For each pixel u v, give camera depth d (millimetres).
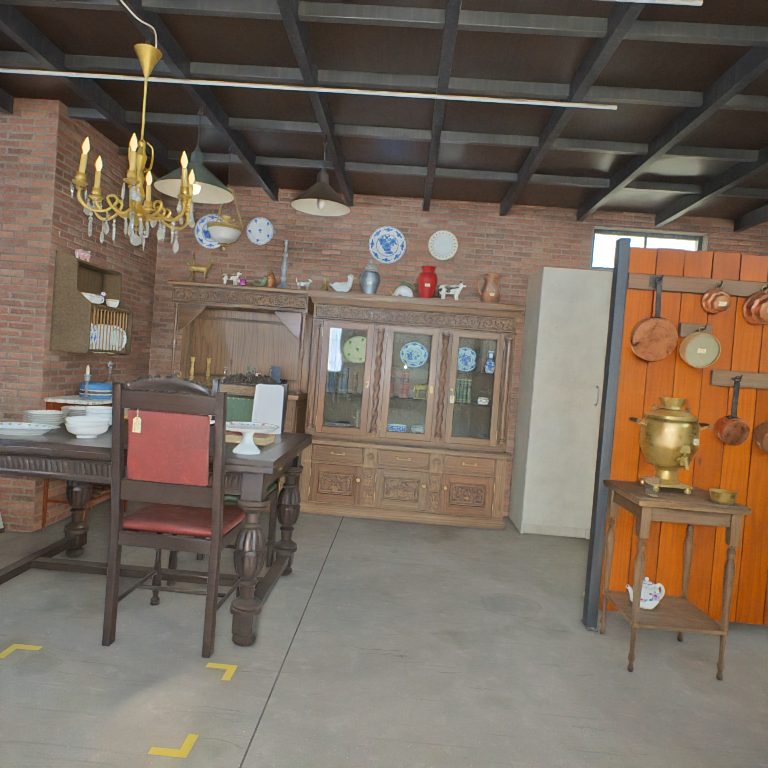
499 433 4278
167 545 2127
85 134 3559
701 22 2142
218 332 4646
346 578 3004
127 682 1917
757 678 2279
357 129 3291
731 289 2548
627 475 2605
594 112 2917
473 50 2444
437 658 2240
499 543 3851
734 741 1853
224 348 4647
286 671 2061
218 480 2082
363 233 4619
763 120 2862
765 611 2593
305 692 1940
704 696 2113
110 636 2141
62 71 2733
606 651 2409
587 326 4071
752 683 2236
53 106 3277
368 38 2416
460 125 3192
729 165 3457
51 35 2587
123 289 4184
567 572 3371
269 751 1634
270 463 2143
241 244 4659
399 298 4241
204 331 4650
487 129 3217
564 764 1677
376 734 1747
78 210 3549
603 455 2600
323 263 4637
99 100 3063
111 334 3688
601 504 2605
